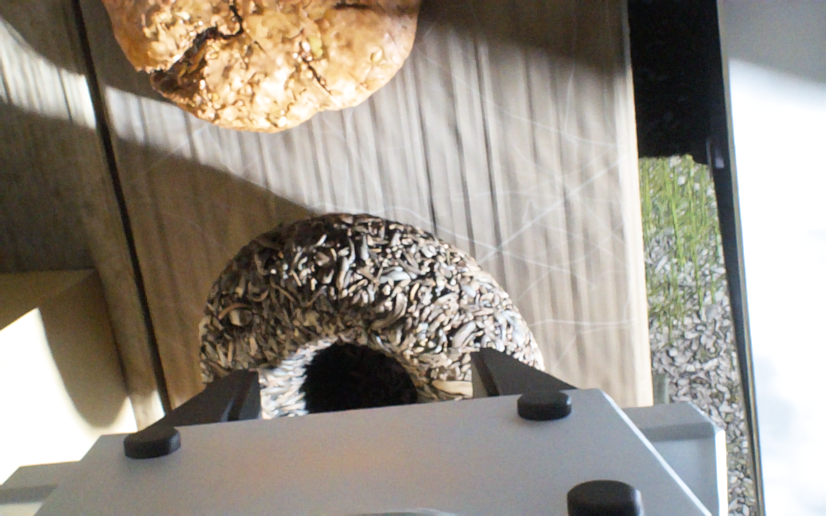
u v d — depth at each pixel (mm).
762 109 309
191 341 284
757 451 348
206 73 236
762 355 335
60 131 271
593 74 233
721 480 131
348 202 258
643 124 1066
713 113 846
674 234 1098
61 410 264
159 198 271
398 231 215
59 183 277
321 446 107
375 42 226
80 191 276
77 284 273
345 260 213
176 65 241
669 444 129
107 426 284
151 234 275
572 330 256
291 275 218
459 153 247
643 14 1029
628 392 258
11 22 264
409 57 242
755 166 315
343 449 106
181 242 274
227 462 105
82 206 277
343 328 218
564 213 246
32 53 265
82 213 278
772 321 331
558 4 230
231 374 199
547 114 239
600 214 244
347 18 224
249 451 108
